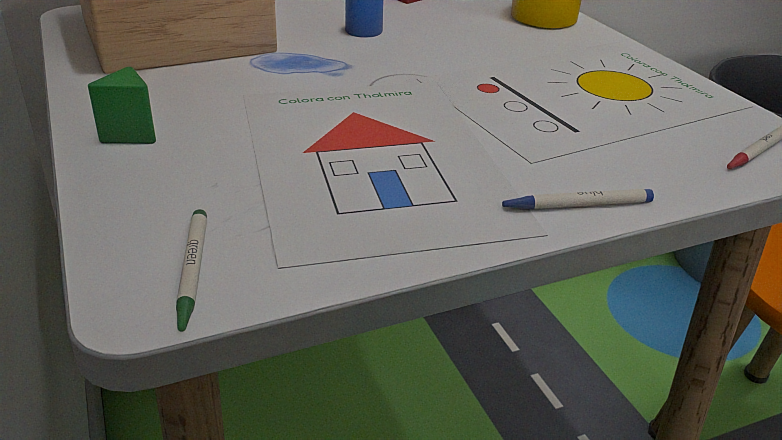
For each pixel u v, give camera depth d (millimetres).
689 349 593
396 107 528
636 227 412
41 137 803
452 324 1022
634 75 596
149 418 866
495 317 1037
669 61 627
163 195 422
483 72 590
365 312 356
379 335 998
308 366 945
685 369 602
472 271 374
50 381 565
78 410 709
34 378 496
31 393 473
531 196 419
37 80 770
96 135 480
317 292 355
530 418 886
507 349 984
